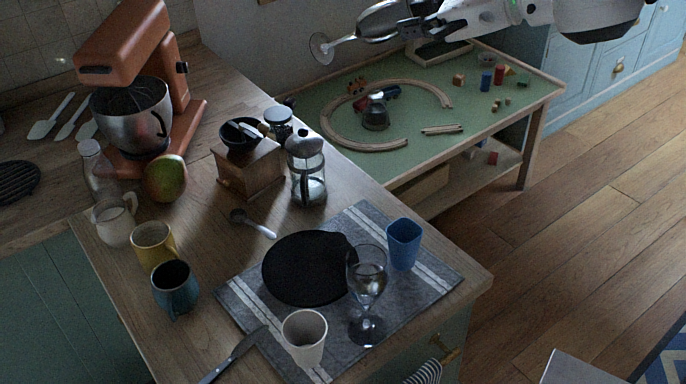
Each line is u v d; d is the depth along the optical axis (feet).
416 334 3.473
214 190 4.481
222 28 6.523
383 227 4.098
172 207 4.348
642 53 10.398
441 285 3.687
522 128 9.237
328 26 7.473
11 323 4.651
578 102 9.833
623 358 6.560
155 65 4.746
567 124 10.040
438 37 2.575
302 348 3.028
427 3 2.844
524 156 8.398
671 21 10.454
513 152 8.610
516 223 8.250
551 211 8.413
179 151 4.704
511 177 9.016
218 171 4.474
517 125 9.299
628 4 1.996
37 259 4.453
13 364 4.887
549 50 8.303
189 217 4.259
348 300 3.621
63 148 4.964
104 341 5.374
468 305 3.929
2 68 5.277
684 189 8.681
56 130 5.175
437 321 3.568
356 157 6.577
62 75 5.632
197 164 4.735
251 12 6.644
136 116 4.257
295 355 3.144
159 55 4.677
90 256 3.993
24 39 5.261
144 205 4.375
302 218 4.213
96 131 5.142
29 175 4.614
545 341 6.765
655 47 10.657
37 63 5.446
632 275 7.467
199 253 3.983
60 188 4.558
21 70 5.390
